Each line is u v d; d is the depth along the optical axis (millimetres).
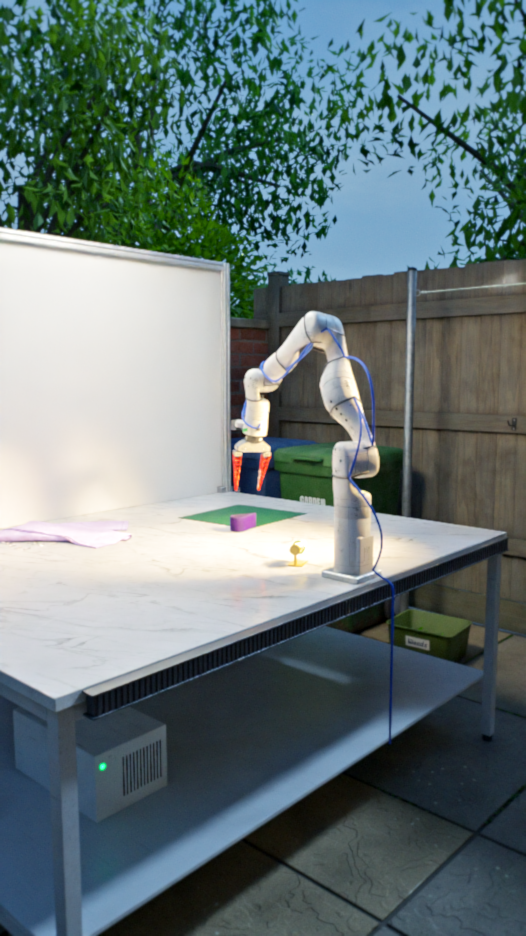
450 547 2210
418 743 2483
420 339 3749
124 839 1605
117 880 1474
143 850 1567
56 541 2295
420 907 1718
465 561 2151
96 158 7067
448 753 2417
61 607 1645
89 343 2694
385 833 1996
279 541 2293
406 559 2067
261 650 1504
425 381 3744
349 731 2089
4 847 1578
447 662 2588
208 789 1798
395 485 3580
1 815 1693
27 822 1666
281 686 2391
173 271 2956
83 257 2644
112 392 2788
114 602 1681
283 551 2163
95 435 2748
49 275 2550
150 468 2956
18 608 1638
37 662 1330
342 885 1793
